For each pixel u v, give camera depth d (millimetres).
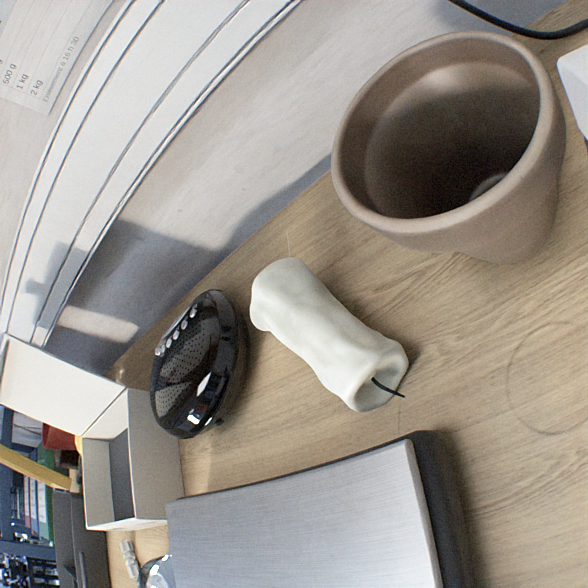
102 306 580
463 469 179
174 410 319
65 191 319
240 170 400
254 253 391
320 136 374
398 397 226
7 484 645
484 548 150
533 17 242
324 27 269
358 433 238
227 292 407
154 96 259
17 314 478
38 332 529
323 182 343
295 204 365
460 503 159
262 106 335
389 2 248
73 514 478
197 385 307
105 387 391
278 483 213
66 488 493
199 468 355
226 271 422
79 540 460
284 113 345
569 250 168
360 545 159
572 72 67
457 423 192
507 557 138
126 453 461
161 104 267
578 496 125
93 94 244
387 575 142
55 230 359
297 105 339
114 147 292
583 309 155
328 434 256
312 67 304
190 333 339
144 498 327
